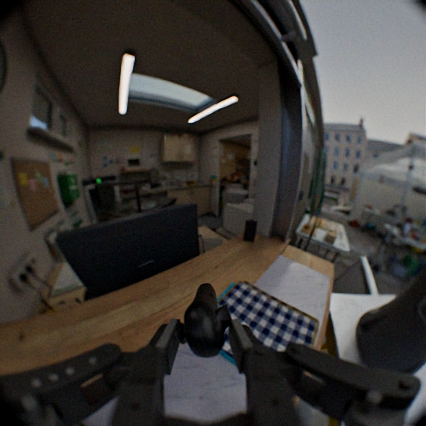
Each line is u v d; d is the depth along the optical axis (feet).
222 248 1.539
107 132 5.130
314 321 0.511
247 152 14.381
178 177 10.035
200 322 0.171
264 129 1.396
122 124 5.493
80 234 0.716
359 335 0.321
